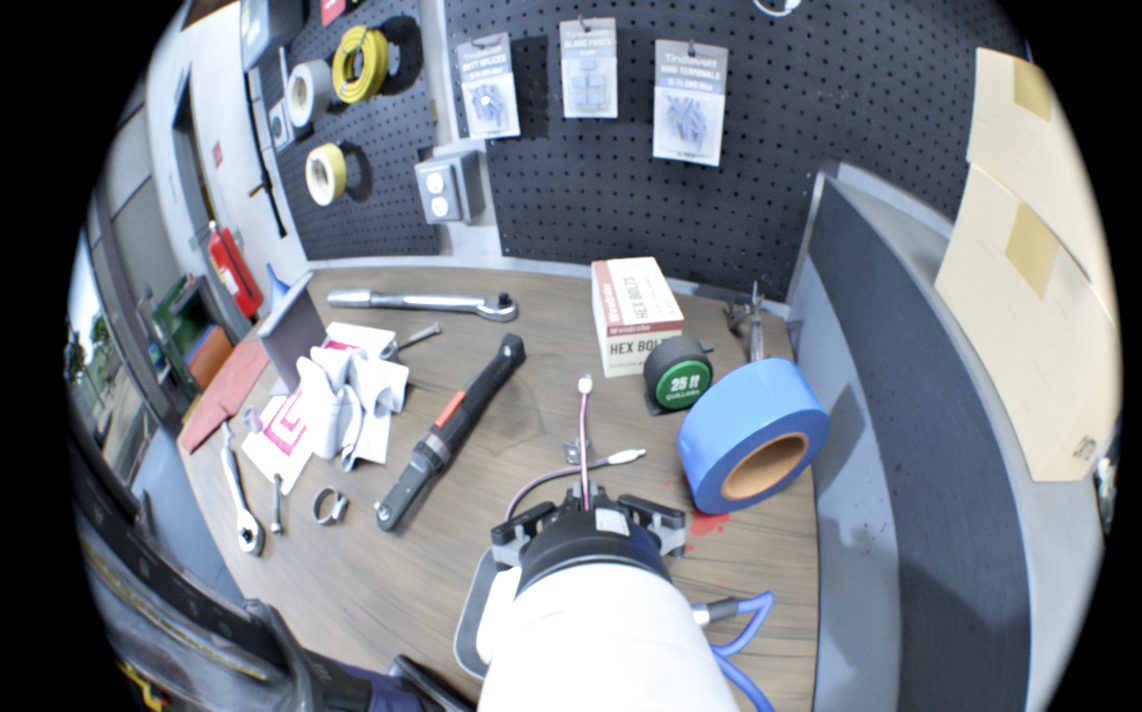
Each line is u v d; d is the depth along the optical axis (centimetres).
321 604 23.3
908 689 8.7
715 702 5.5
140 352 99.2
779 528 28.6
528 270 62.1
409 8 28.7
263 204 65.4
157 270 114.9
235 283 80.0
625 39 30.6
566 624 7.8
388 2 27.3
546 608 8.8
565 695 5.5
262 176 51.7
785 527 28.5
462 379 42.4
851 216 26.7
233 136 46.4
